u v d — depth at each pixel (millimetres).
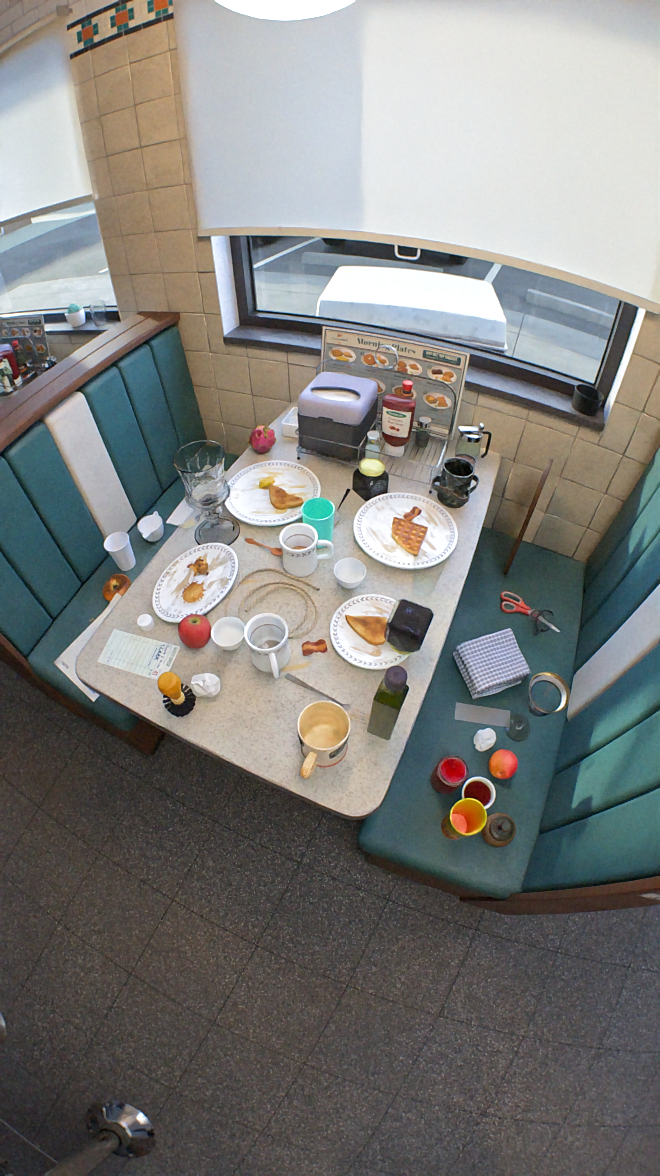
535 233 810
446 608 1019
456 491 1152
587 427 1156
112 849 1389
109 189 1093
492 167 724
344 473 1290
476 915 1238
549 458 1169
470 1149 730
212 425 1819
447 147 725
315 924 1254
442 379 1198
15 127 888
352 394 1206
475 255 919
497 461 1319
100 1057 945
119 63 693
